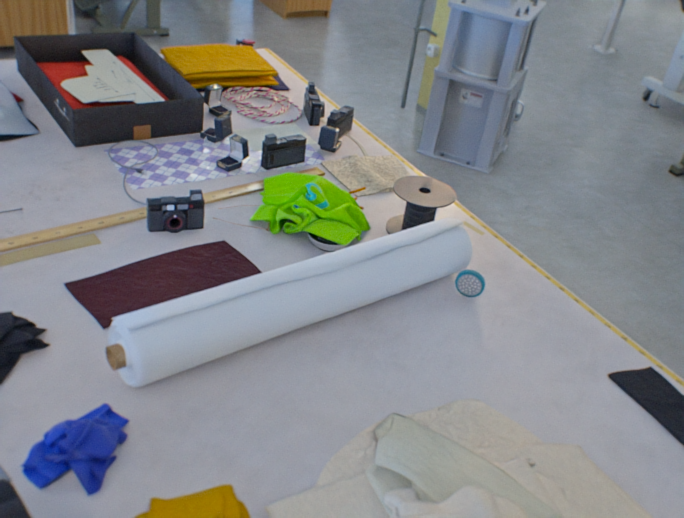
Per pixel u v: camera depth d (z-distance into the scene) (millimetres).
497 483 1340
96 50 2620
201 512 1248
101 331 1593
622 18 7631
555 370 1686
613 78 6168
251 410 1468
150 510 1236
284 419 1460
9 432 1356
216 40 5690
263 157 2234
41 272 1725
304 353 1620
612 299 3611
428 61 4938
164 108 2284
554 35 6913
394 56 5941
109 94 2351
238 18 6154
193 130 2371
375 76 5547
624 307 3571
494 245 2079
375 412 1507
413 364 1638
